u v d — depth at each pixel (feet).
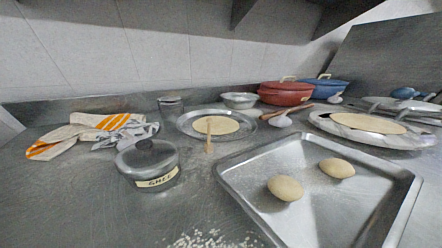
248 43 1.949
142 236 0.502
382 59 2.310
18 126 1.347
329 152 0.984
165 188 0.668
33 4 0.983
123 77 1.503
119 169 0.547
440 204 0.629
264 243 0.487
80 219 0.554
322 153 0.973
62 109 1.333
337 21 2.112
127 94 1.519
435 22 1.843
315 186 0.711
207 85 2.056
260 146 0.931
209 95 2.042
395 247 0.425
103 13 1.160
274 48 2.216
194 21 1.493
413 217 0.574
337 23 2.119
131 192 0.671
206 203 0.622
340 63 2.764
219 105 2.043
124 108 1.594
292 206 0.611
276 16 1.898
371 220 0.554
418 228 0.536
